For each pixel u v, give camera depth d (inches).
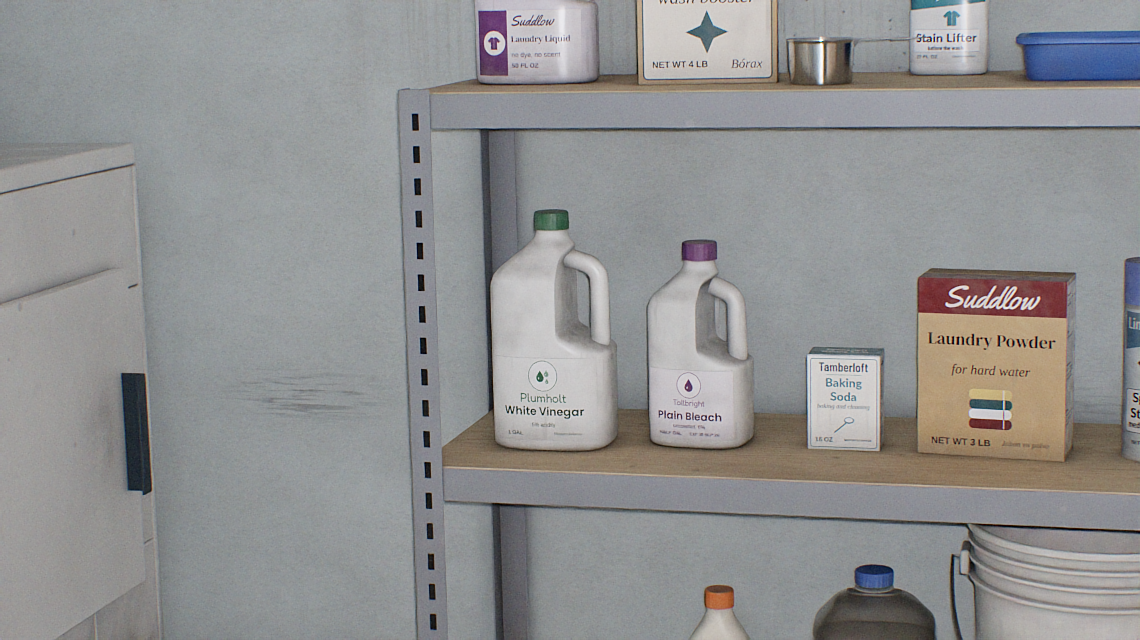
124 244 110.59
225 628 119.14
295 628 118.03
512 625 113.91
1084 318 104.16
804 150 106.21
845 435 99.54
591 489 96.60
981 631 98.52
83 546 104.59
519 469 97.44
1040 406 96.26
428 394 97.70
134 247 111.74
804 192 106.57
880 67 104.54
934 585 108.39
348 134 112.18
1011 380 96.54
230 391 116.52
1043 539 104.02
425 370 97.52
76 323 103.41
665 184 108.31
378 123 111.65
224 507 117.84
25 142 117.04
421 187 96.04
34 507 99.68
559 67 99.08
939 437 98.27
